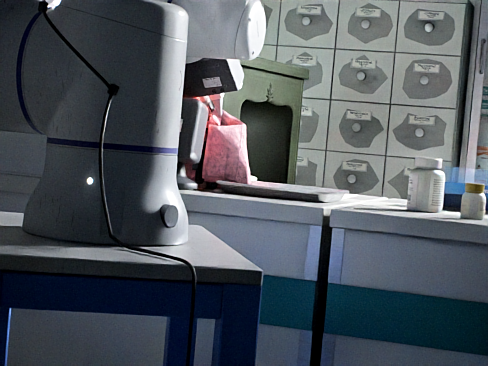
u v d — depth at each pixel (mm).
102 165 1221
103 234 1213
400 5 3371
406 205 1979
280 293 1731
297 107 2881
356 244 1696
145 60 1227
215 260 1150
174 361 1526
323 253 1744
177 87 1270
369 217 1677
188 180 1865
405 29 3367
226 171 1905
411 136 3364
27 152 1866
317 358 1773
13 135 1874
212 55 1687
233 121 1969
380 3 3390
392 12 3379
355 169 3419
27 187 1861
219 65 1874
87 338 1841
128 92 1222
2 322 1479
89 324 1840
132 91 1223
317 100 3456
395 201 2093
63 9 1248
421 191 1807
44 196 1237
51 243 1176
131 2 1218
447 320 1649
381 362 1685
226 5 1629
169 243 1247
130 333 1816
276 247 1736
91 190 1216
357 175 3418
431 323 1657
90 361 1840
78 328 1846
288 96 2823
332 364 1708
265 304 1739
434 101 3341
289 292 1726
